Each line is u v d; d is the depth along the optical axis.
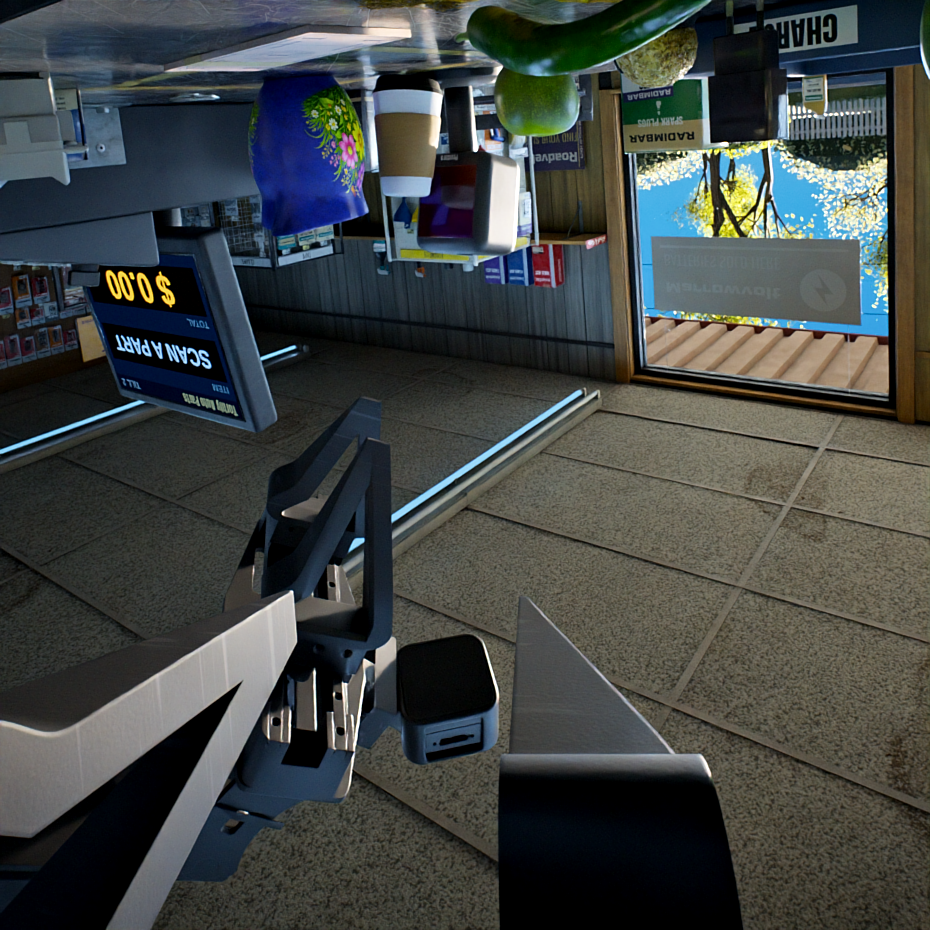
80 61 0.421
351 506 0.297
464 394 4.599
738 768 1.829
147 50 0.401
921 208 3.476
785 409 3.950
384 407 4.497
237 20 0.333
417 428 4.127
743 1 0.413
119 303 1.055
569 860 0.062
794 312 3.961
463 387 4.727
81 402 5.085
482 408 4.341
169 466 3.908
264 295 6.563
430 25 0.400
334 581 0.351
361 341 5.910
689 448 3.591
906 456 3.326
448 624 2.460
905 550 2.644
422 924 1.535
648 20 0.240
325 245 4.434
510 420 4.127
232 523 3.247
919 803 1.696
